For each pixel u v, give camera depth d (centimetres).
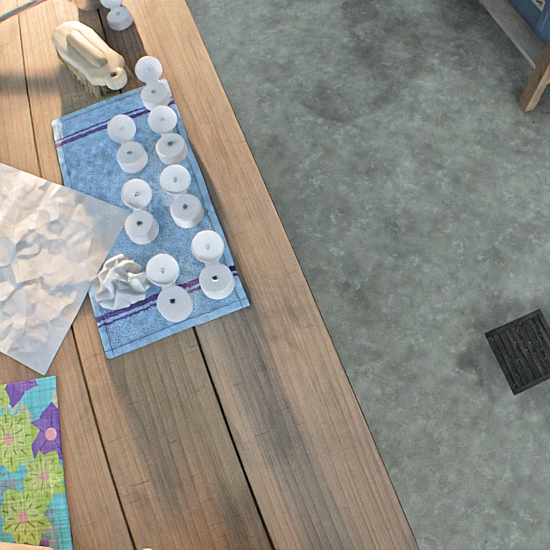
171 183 67.2
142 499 56.9
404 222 161.2
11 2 87.6
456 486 133.9
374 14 192.8
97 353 63.1
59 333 64.2
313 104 178.4
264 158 171.8
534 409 139.5
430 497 133.4
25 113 77.1
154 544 55.1
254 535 55.0
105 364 62.6
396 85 179.8
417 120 174.1
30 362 63.1
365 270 156.5
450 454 137.0
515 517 129.8
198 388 61.0
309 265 158.0
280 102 179.5
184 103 75.5
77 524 56.1
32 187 71.9
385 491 55.9
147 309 64.3
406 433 139.7
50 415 60.5
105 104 75.9
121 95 76.3
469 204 162.2
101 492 57.3
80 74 76.1
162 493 57.0
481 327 148.6
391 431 140.2
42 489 57.4
